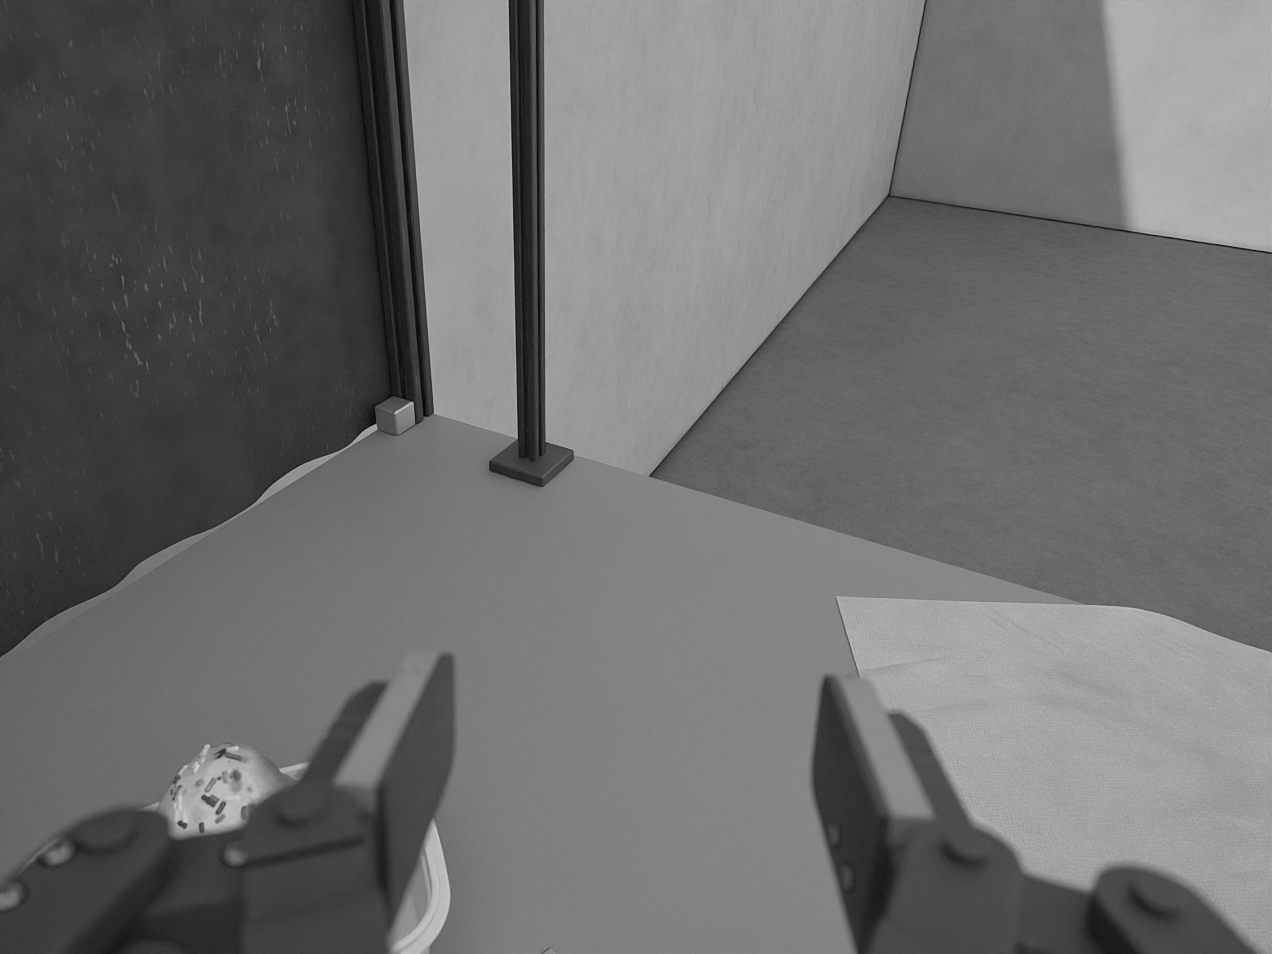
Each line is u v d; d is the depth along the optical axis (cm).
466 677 61.5
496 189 145.9
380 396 90.8
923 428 294.5
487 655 63.4
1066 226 525.5
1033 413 308.1
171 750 54.9
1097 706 61.7
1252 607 220.3
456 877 48.5
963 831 10.0
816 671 63.6
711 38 217.3
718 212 256.3
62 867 9.0
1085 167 515.5
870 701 13.2
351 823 9.9
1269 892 49.8
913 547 235.7
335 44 73.7
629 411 229.5
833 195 404.3
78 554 64.6
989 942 8.7
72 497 62.8
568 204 170.4
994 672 64.2
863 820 11.4
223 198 68.0
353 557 72.4
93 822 9.5
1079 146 511.9
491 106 138.7
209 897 9.4
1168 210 508.4
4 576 60.1
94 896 8.7
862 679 13.8
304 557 72.1
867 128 441.3
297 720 57.4
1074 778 56.2
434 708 13.1
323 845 9.5
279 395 79.2
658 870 49.4
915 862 9.7
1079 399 319.7
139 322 64.2
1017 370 339.4
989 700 61.8
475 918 46.5
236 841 10.2
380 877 11.1
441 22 122.6
